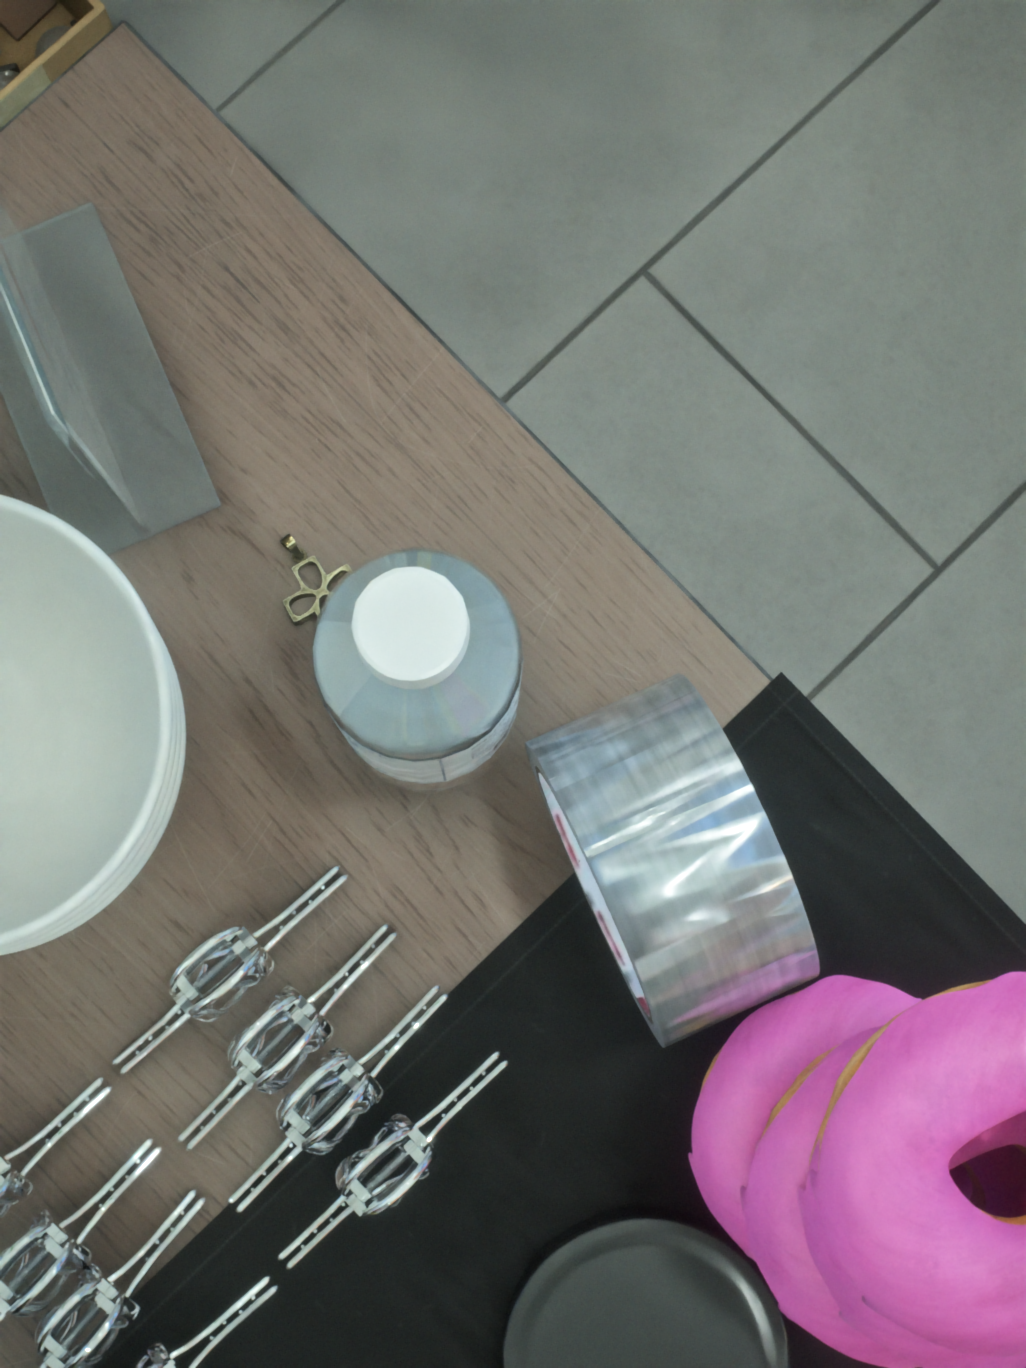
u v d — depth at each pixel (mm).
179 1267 814
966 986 619
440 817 835
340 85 1660
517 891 832
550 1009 826
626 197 1651
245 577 846
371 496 849
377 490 850
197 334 857
